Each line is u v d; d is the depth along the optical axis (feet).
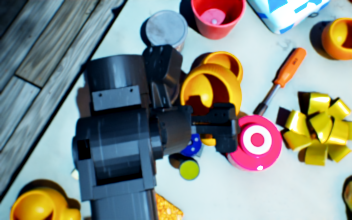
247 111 2.673
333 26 2.799
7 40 5.708
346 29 2.820
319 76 2.783
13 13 5.844
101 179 1.054
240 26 2.866
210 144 1.856
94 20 5.888
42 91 5.508
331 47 2.656
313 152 2.527
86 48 5.744
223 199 2.486
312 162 2.494
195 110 1.951
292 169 2.570
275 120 2.665
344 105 2.614
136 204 1.020
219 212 2.461
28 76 5.562
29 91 5.497
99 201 1.015
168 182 2.498
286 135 2.562
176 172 2.520
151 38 2.526
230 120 1.505
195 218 2.441
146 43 2.781
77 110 2.604
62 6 5.927
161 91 1.508
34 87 5.518
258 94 2.715
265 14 2.779
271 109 2.687
